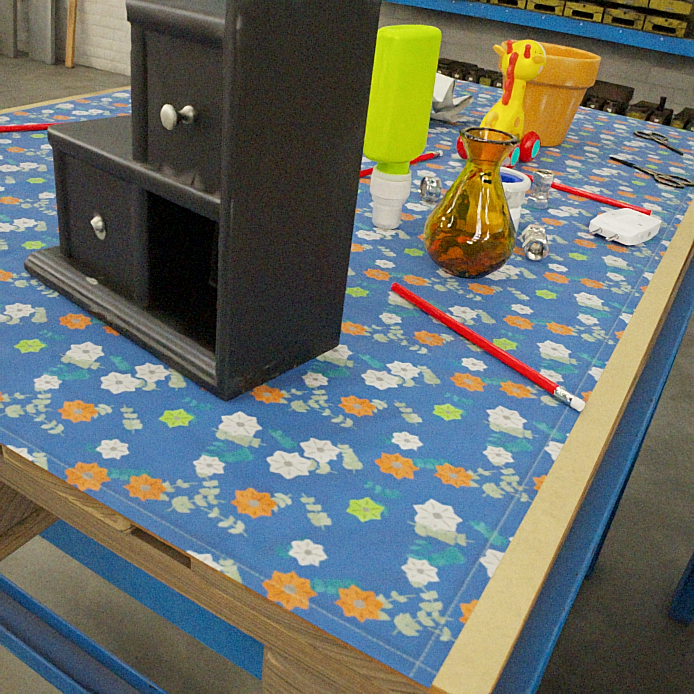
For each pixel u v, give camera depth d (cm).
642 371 82.3
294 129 38.8
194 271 51.3
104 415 41.8
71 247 53.8
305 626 32.7
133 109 43.4
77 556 60.3
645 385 79.7
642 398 77.3
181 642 128.2
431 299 58.8
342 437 42.3
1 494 48.0
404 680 30.6
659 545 160.9
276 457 40.2
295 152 39.6
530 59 89.2
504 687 45.9
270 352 45.1
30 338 48.0
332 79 39.6
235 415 43.1
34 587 134.8
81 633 103.9
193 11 37.4
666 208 86.5
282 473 39.1
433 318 56.1
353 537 35.6
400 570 34.1
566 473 41.5
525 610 32.7
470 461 41.6
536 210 80.5
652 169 101.5
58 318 50.6
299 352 47.5
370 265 63.3
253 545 34.5
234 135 35.9
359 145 43.7
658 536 163.4
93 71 522.4
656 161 105.7
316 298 46.6
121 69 519.9
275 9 34.5
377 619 31.5
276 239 41.3
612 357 53.7
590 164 100.0
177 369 45.8
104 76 511.1
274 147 38.2
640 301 62.7
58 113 96.0
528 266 66.7
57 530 60.3
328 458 40.6
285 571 33.3
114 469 38.0
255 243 40.1
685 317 95.7
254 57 34.7
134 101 43.1
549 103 100.5
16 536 50.6
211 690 120.8
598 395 49.0
